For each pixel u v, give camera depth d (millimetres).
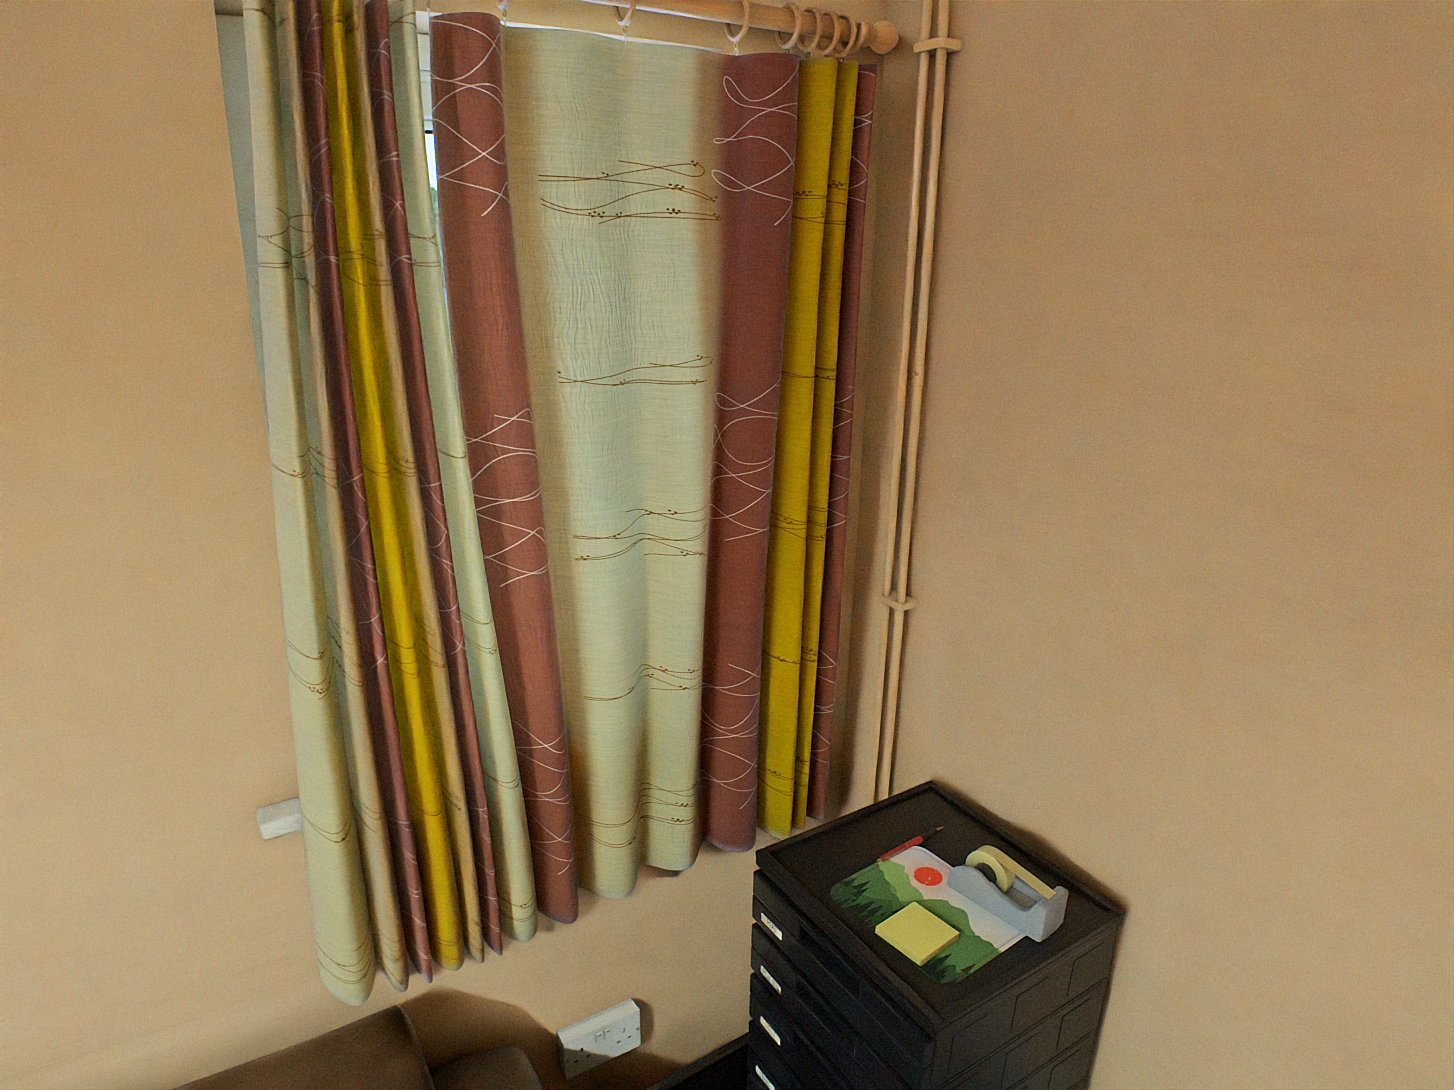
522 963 1485
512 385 1073
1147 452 1110
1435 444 843
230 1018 1233
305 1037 1305
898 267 1423
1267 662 1021
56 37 849
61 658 1004
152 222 939
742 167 1199
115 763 1065
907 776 1606
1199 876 1137
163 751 1092
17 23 830
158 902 1137
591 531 1230
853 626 1670
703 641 1429
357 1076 1185
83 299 924
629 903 1575
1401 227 837
